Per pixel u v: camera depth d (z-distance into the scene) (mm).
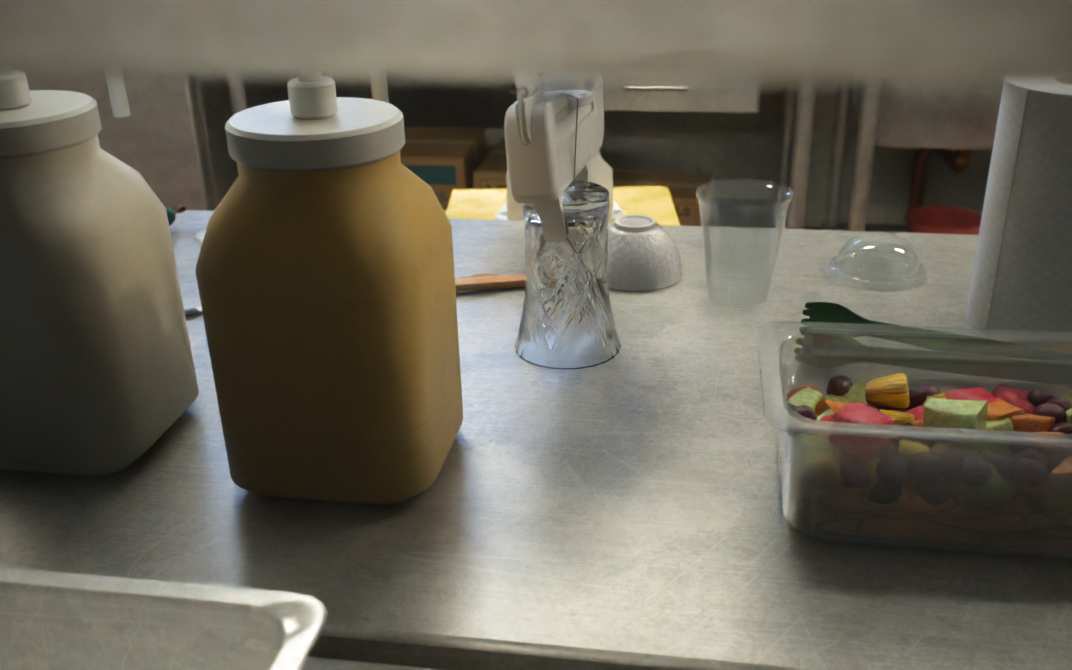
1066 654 605
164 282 818
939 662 602
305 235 667
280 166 660
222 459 818
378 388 699
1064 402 728
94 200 738
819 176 3404
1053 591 655
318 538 722
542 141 809
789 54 133
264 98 3235
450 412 793
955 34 129
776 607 648
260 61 145
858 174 2667
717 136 3401
